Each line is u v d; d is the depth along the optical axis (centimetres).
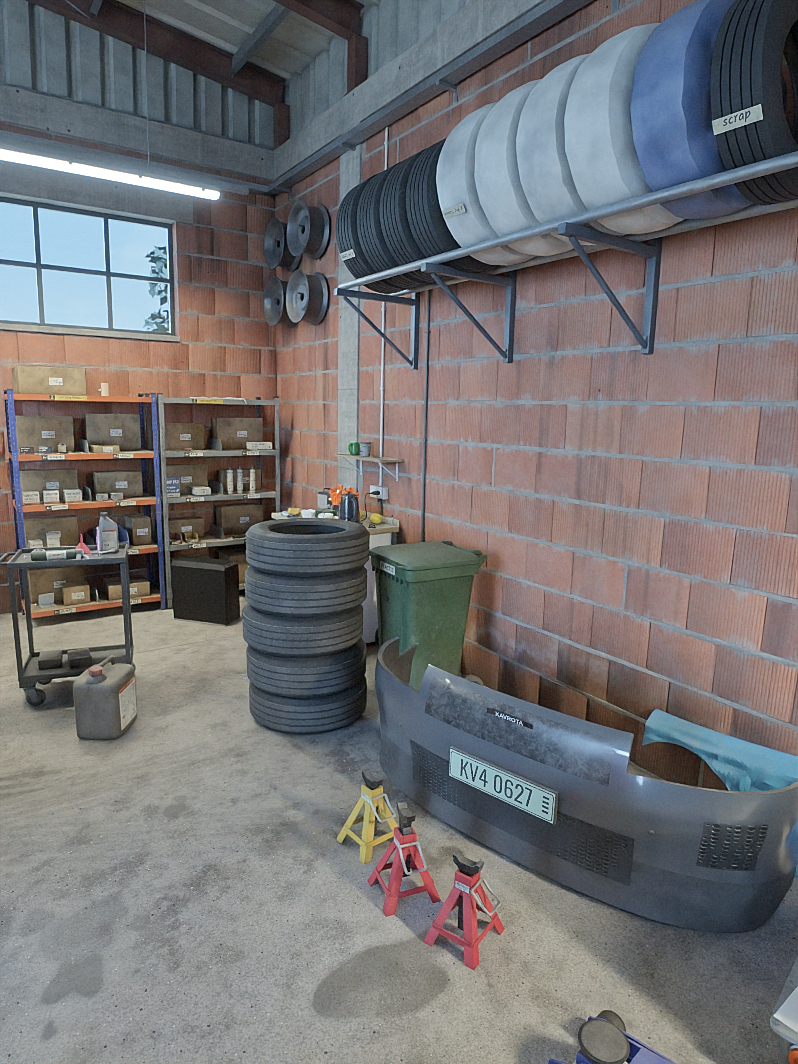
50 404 517.9
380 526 462.4
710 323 266.8
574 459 332.4
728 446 265.4
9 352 496.0
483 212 287.4
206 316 575.7
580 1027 165.2
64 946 202.1
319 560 321.8
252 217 583.9
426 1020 180.8
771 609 256.5
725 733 277.0
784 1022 160.8
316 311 526.4
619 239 265.2
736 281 256.2
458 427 406.3
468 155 278.8
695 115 200.1
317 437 563.4
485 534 394.0
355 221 361.6
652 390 291.9
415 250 332.4
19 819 264.8
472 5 359.6
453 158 283.1
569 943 209.0
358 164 469.6
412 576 342.2
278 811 276.3
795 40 210.9
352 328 496.0
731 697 273.3
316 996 187.6
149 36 506.7
